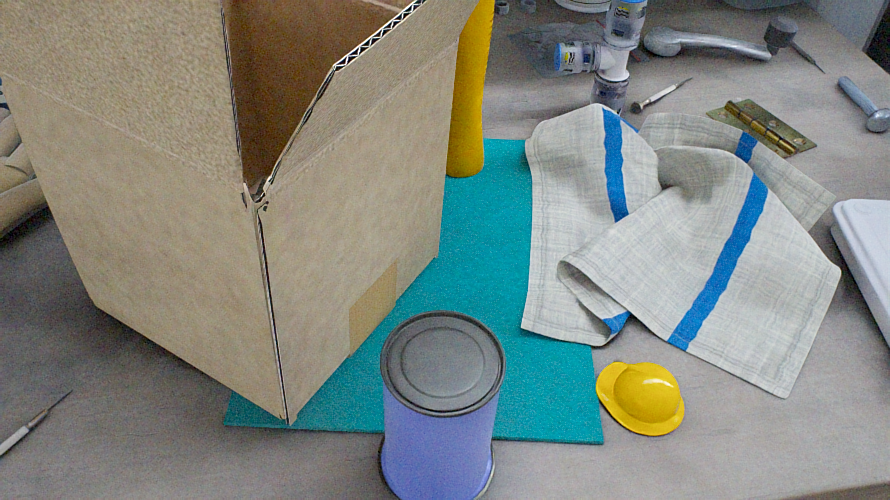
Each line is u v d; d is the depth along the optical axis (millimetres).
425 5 270
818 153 606
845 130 631
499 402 418
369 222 381
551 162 558
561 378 432
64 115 334
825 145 614
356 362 434
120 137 318
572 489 385
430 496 366
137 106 296
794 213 496
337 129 308
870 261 481
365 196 365
